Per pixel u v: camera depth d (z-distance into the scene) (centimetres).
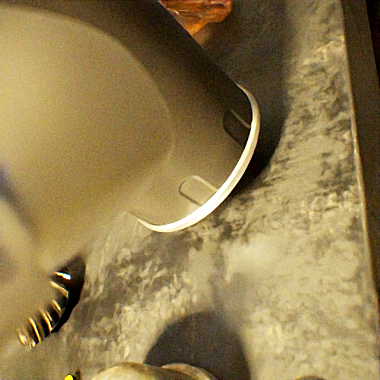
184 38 12.8
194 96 12.5
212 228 16.5
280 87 17.8
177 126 12.2
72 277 23.4
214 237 16.1
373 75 18.6
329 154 13.9
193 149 12.8
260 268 13.7
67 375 19.0
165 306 16.3
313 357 11.0
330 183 13.3
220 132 13.3
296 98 16.6
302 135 15.3
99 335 18.7
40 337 20.5
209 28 26.2
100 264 21.8
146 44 11.2
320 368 10.7
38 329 20.5
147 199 13.8
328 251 12.2
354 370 10.1
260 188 15.6
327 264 12.0
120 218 22.6
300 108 16.1
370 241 11.6
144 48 11.1
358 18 19.6
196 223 17.4
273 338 12.1
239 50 22.0
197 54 13.1
